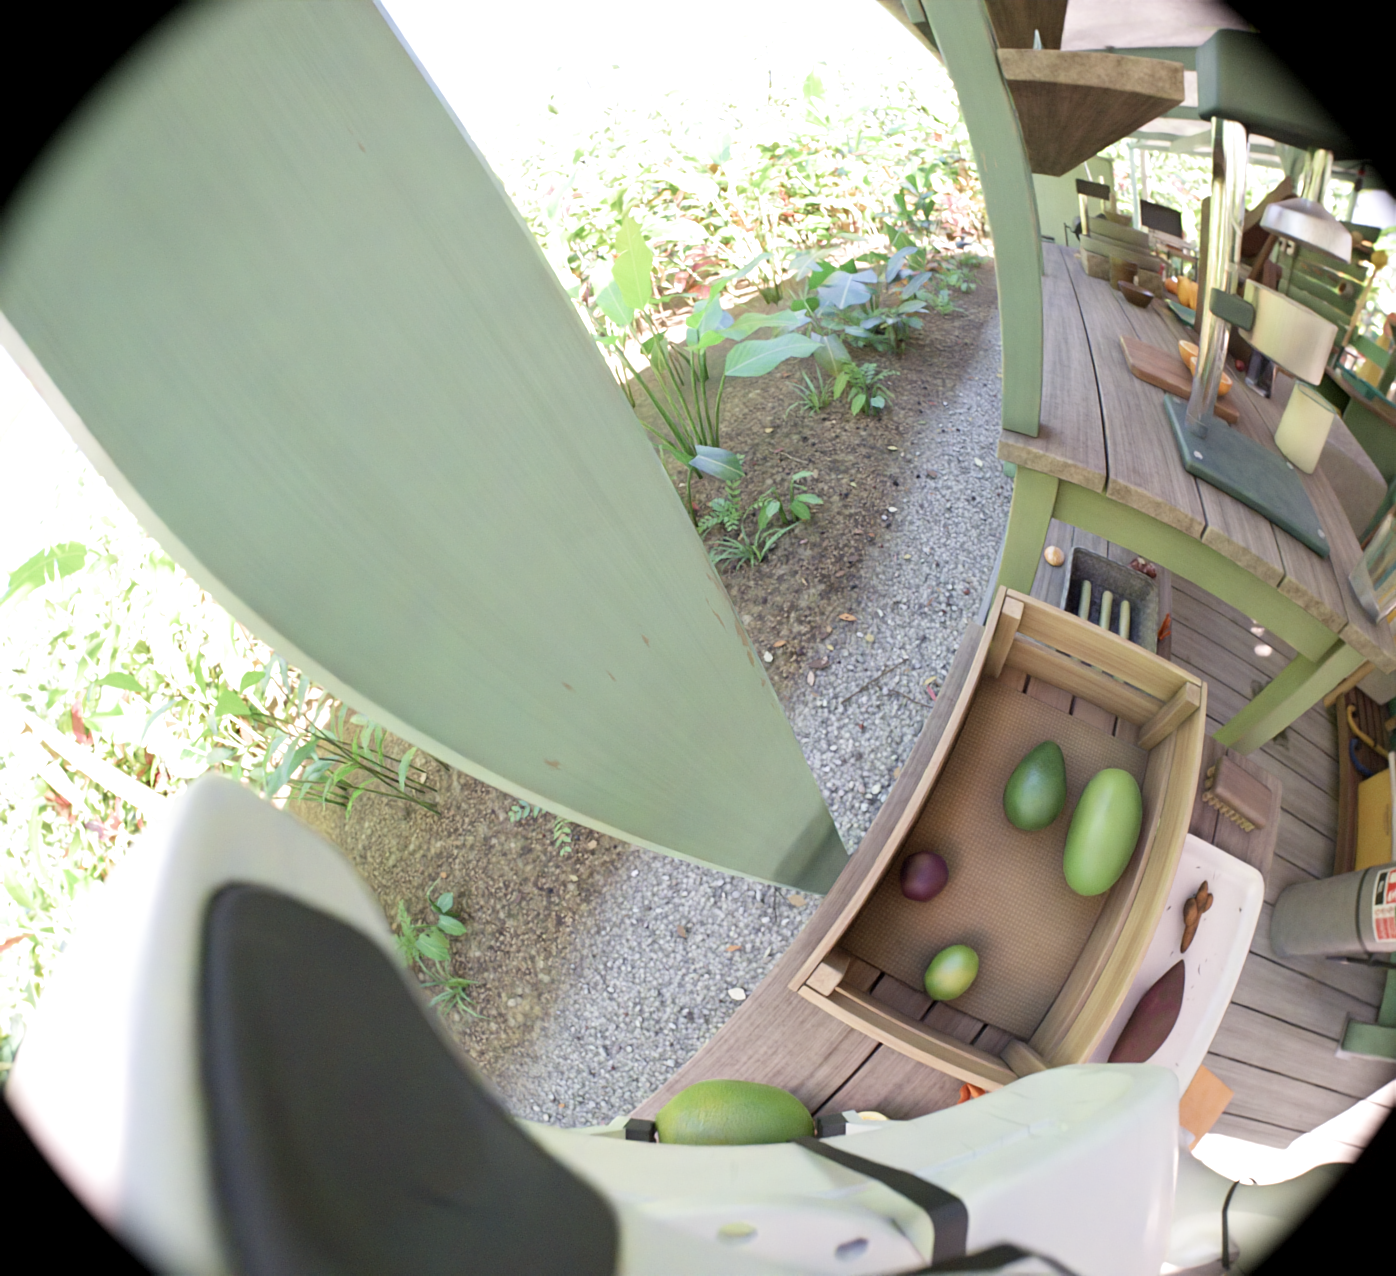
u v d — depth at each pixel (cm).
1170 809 20.4
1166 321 32.6
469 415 6.3
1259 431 15.3
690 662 13.7
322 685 6.0
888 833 40.3
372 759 140.9
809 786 29.4
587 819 12.8
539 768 10.5
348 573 5.6
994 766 38.0
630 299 134.9
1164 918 19.7
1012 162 9.9
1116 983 14.8
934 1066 17.7
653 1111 29.5
